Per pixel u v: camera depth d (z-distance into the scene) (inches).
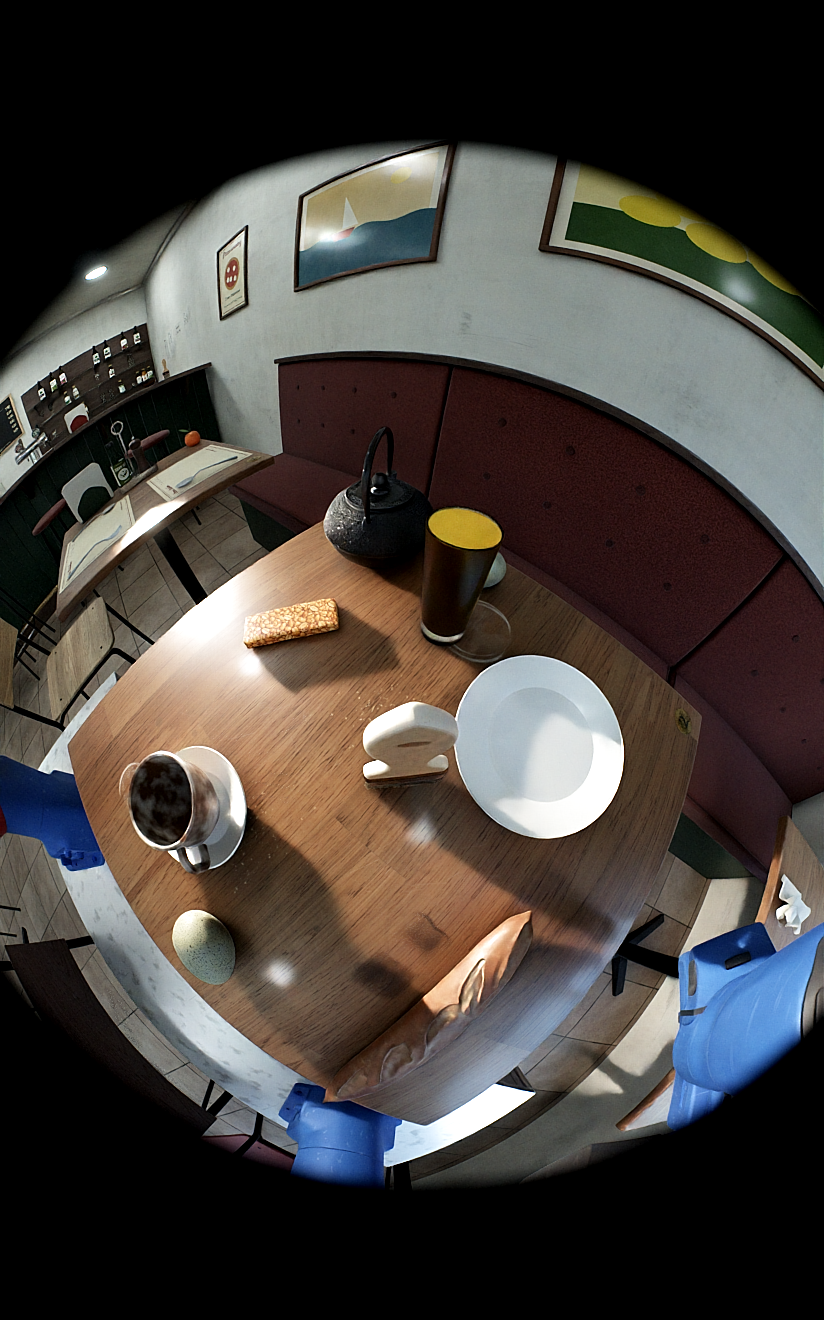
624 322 10.19
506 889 8.65
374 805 9.86
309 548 16.03
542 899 8.45
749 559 16.27
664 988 18.75
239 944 6.24
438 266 12.23
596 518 25.96
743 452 11.80
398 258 11.90
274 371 36.07
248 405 47.99
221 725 10.46
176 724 10.09
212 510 65.54
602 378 16.50
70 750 7.84
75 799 8.06
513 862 9.19
